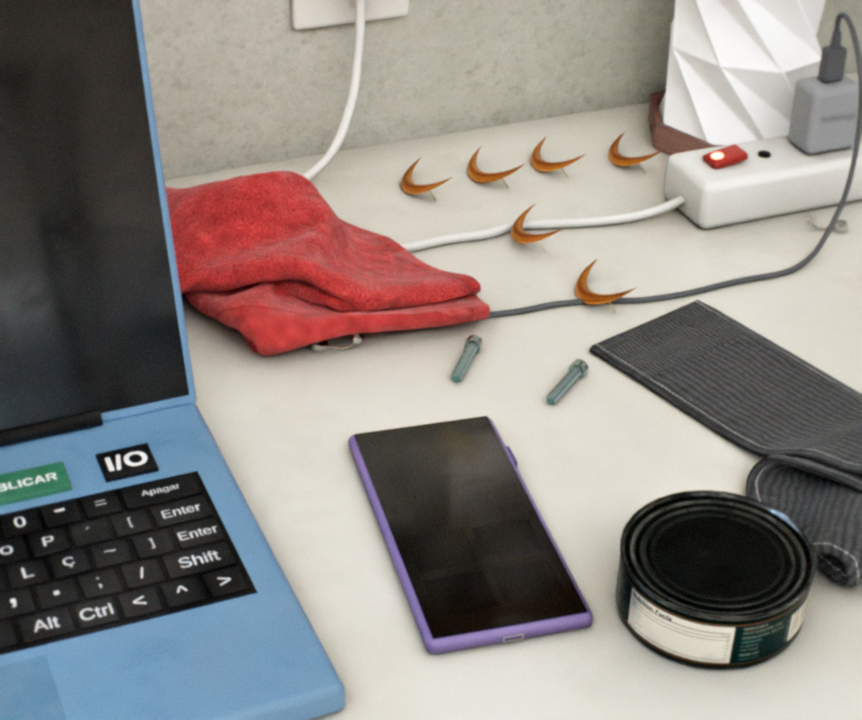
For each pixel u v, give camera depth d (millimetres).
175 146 1027
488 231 959
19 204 722
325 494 743
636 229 978
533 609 664
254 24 1004
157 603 650
